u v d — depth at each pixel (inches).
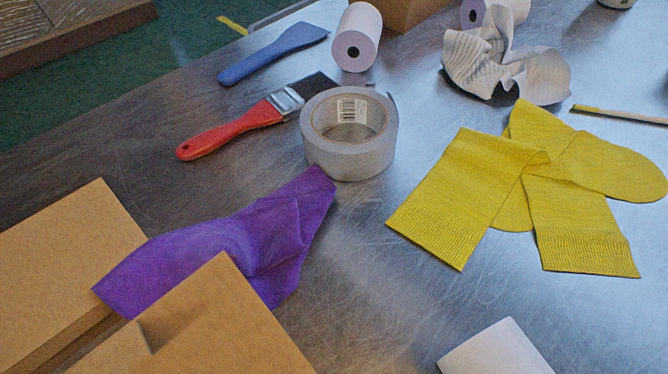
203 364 5.22
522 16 20.50
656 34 21.14
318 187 14.04
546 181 14.34
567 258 12.36
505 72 17.82
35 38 71.25
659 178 14.41
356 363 10.56
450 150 15.34
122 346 4.02
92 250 11.01
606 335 10.87
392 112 14.77
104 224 11.59
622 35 21.16
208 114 17.66
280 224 12.57
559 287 11.83
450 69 18.56
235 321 5.36
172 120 17.45
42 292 10.21
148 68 72.23
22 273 10.59
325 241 13.11
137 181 15.10
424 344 10.84
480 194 13.98
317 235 13.27
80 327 9.97
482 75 17.51
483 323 11.18
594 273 12.02
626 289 11.73
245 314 5.45
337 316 11.42
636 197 13.87
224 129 16.14
